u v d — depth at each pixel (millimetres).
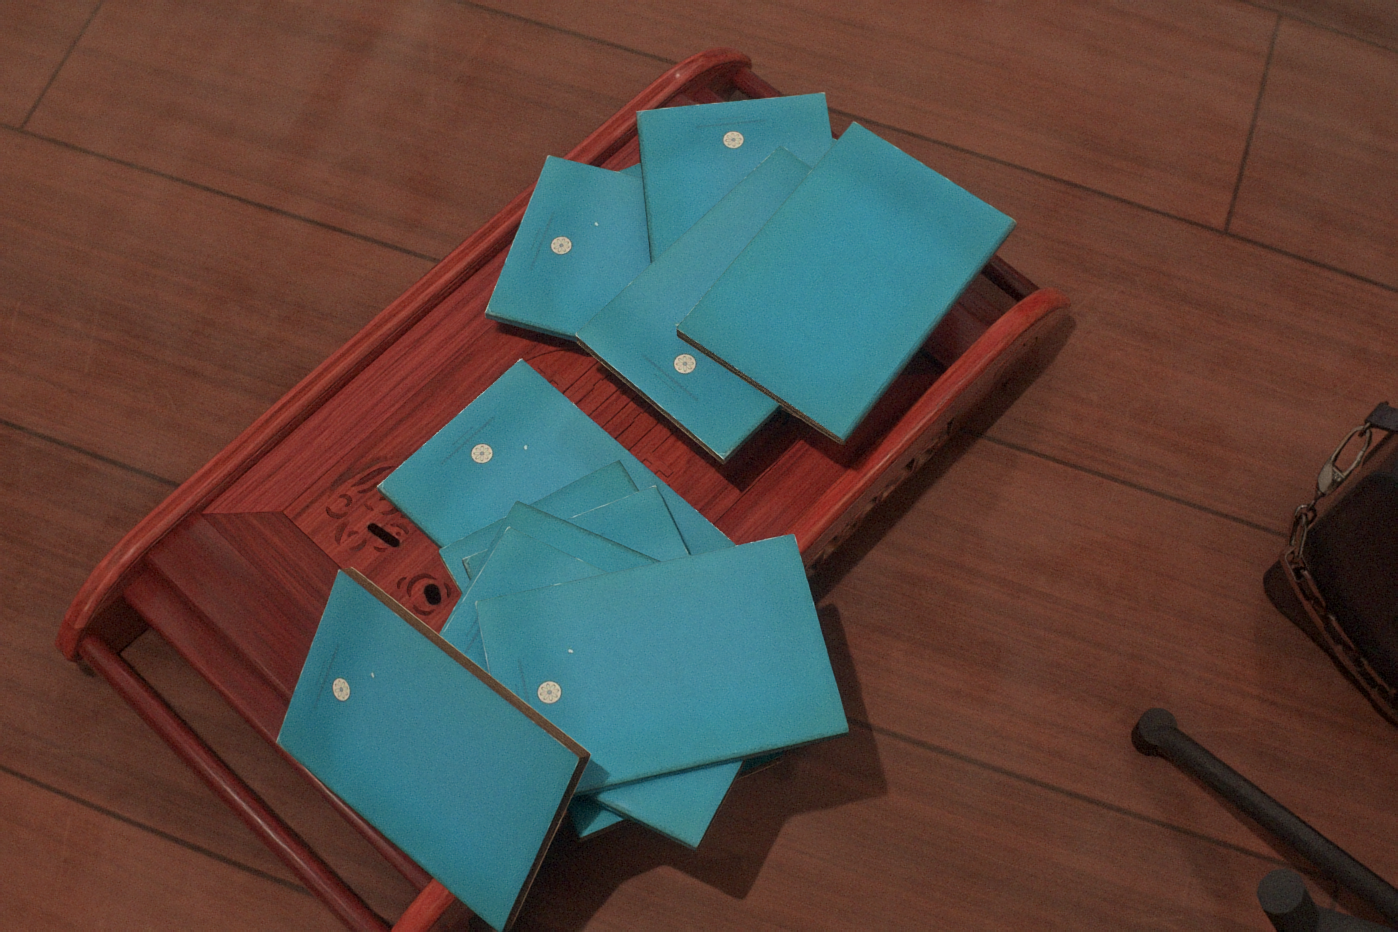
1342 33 1305
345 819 1005
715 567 995
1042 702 1092
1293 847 1001
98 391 1174
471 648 988
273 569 1053
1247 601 1119
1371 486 964
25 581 1118
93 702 1086
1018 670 1100
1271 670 1101
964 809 1064
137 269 1212
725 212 1091
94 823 1055
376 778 978
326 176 1243
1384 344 1196
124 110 1266
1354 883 974
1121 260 1221
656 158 1120
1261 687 1096
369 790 982
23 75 1279
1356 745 1081
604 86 1275
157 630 1049
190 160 1248
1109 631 1111
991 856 1053
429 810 961
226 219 1228
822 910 1039
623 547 1023
